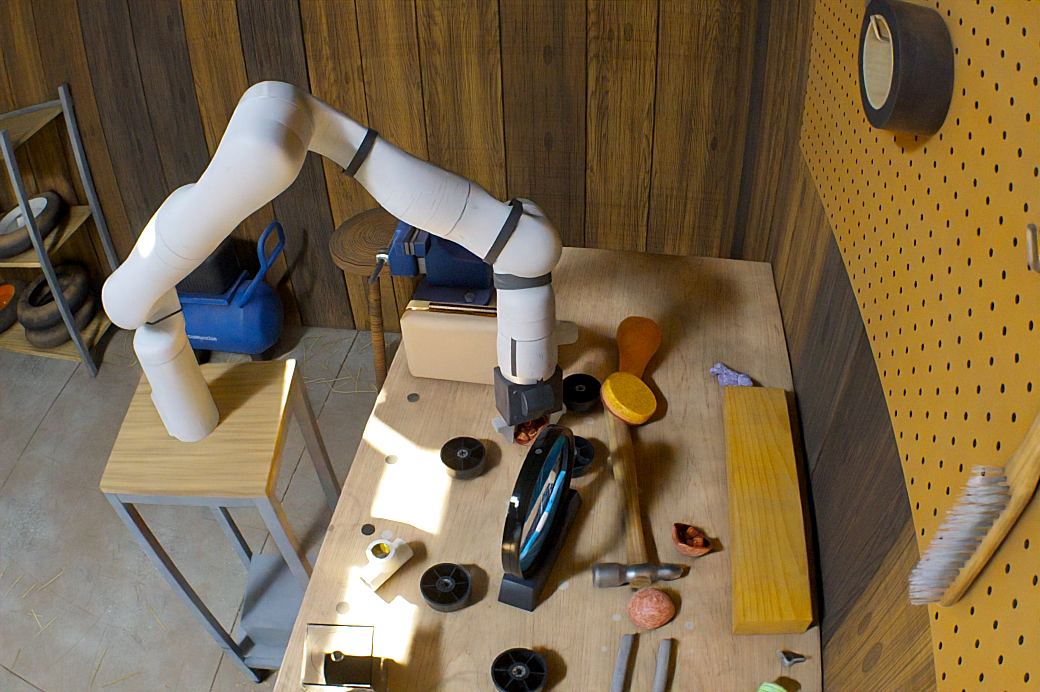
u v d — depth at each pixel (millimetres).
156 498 1014
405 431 1009
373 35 1829
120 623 1606
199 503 1023
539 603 800
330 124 696
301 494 2002
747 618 731
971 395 417
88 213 2280
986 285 402
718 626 765
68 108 2000
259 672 1521
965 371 430
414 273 1230
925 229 515
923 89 445
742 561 790
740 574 777
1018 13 316
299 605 1453
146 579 1732
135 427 1098
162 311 966
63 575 1699
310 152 2101
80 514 1886
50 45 1860
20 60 1896
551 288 862
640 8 1694
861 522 685
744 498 860
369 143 709
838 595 718
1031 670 269
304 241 2331
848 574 698
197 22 1815
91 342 2393
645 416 981
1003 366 372
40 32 1821
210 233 731
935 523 450
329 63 1898
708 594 800
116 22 1808
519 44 1806
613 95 1873
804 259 1054
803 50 1034
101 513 1898
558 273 1288
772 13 1265
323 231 2295
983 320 405
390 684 716
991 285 394
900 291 574
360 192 2184
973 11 381
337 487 1448
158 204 2293
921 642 471
